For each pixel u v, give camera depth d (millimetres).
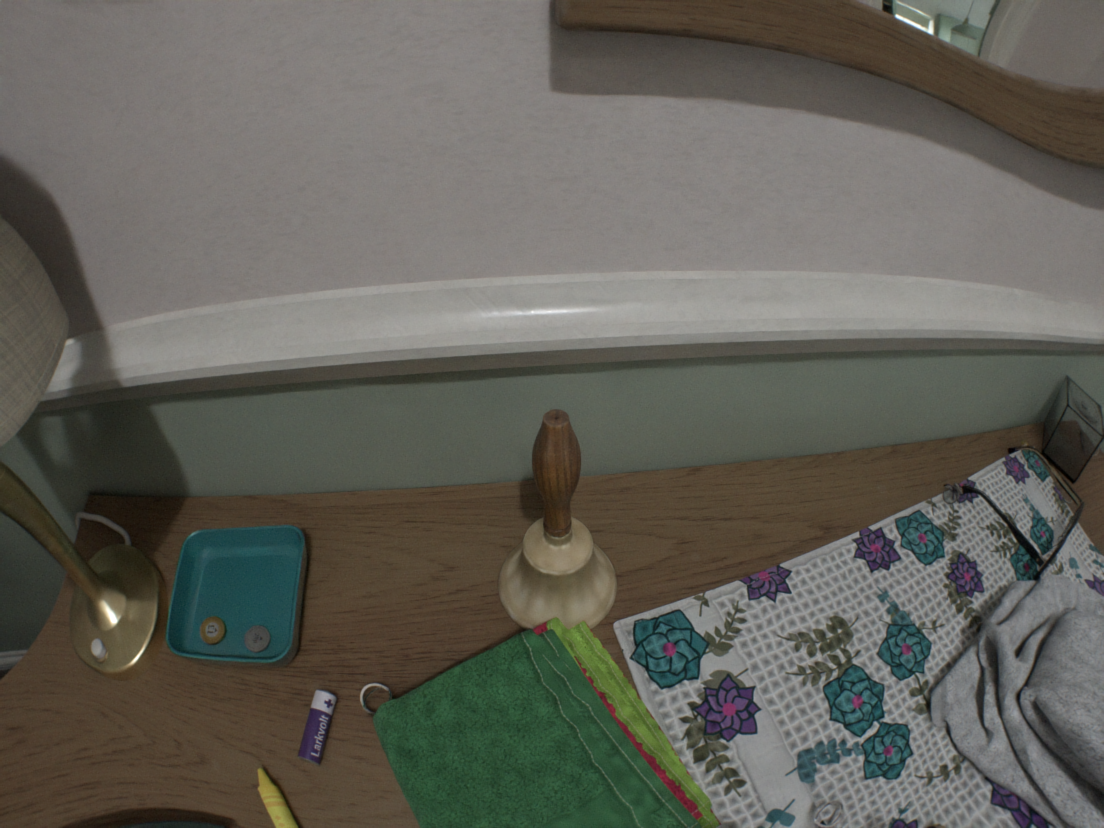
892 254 331
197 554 358
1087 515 386
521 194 283
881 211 308
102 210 230
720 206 300
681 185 289
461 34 220
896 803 230
